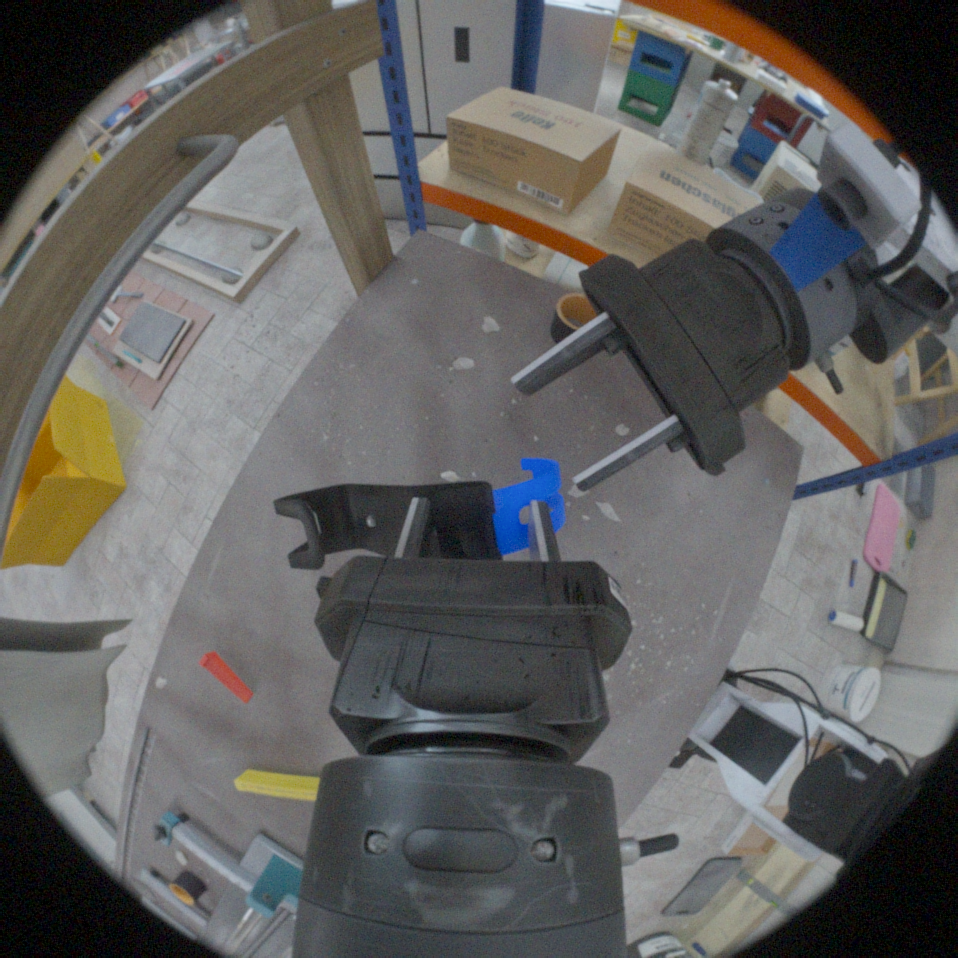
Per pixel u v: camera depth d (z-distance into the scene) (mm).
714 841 976
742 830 937
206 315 1374
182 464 1269
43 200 726
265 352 1349
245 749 380
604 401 462
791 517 1232
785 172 908
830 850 163
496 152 415
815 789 265
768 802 991
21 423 102
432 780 69
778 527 433
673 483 444
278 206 1510
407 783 68
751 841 953
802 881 629
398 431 455
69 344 113
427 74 738
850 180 60
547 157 385
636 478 445
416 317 483
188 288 1428
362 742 112
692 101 1817
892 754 709
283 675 402
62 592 1155
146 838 323
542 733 94
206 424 1298
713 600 418
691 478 445
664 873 954
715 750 417
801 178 890
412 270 498
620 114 1691
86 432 1097
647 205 376
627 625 135
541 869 53
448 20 536
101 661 196
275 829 355
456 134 412
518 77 506
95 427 1172
